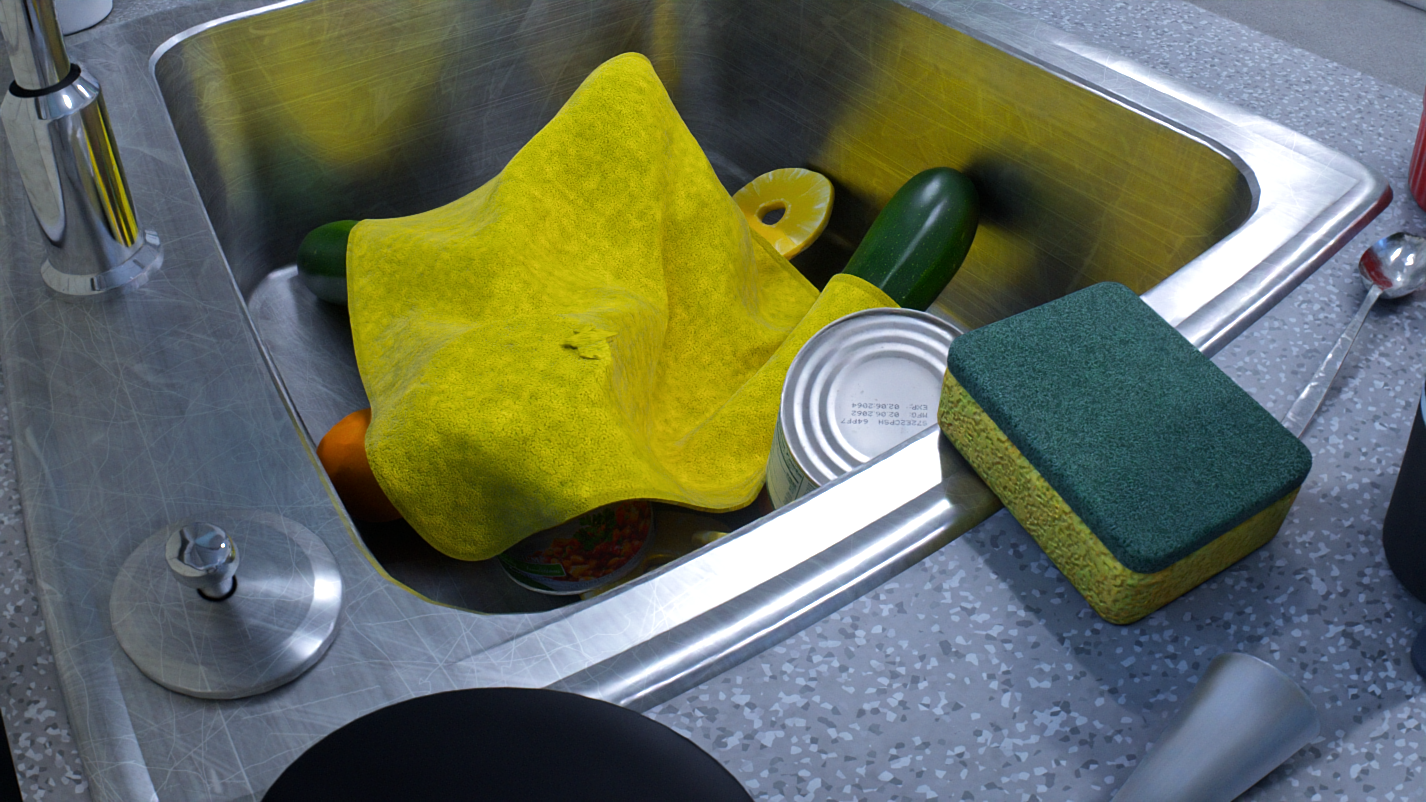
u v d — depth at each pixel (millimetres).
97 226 367
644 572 461
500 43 727
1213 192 462
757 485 445
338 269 597
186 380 334
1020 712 221
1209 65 534
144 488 285
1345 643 221
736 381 578
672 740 127
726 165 794
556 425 407
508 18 726
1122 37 569
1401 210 401
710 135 805
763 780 209
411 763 121
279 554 259
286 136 659
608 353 444
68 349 342
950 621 251
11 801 203
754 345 589
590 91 625
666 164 614
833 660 242
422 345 482
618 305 522
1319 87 505
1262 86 510
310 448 312
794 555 273
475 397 425
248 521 270
